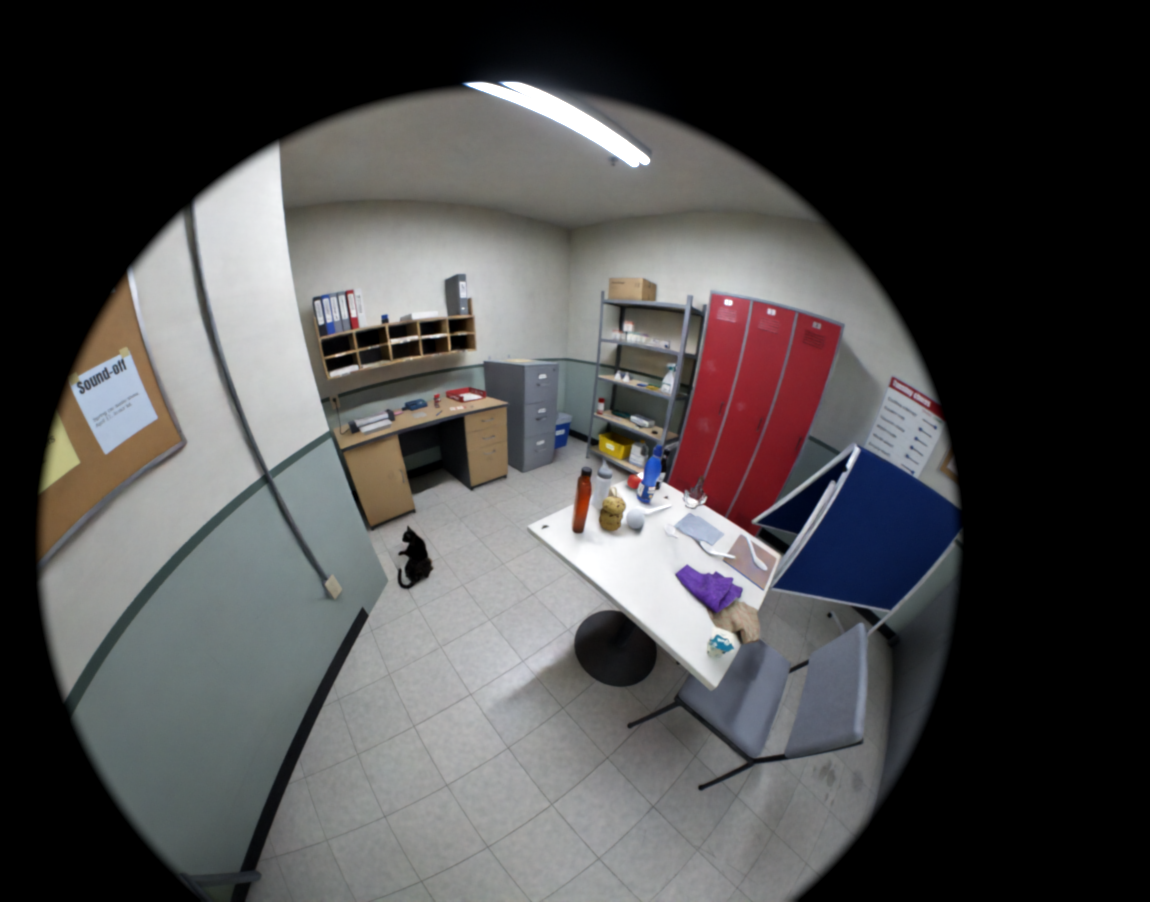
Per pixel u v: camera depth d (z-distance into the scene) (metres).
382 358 1.907
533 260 1.950
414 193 1.049
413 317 1.621
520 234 1.710
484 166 0.809
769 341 0.989
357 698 1.164
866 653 0.358
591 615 1.488
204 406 0.492
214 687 0.577
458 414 1.961
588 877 0.578
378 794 0.839
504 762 0.965
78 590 0.198
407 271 1.552
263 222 0.365
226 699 0.615
